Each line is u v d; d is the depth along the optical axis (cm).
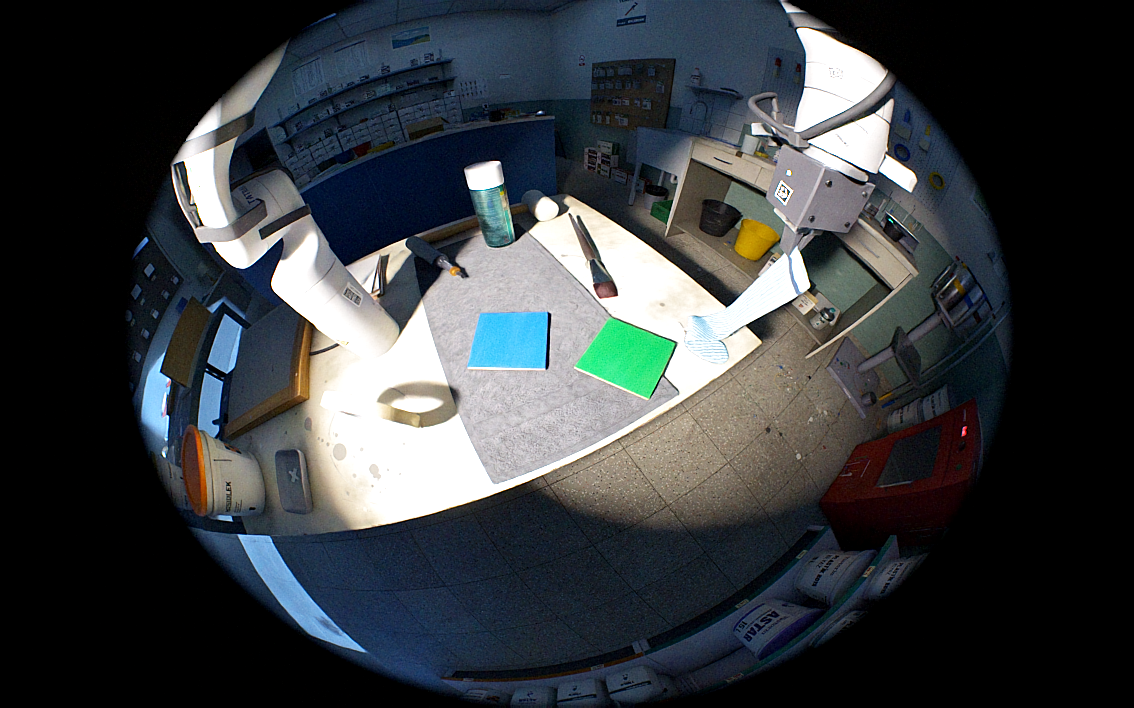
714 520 69.2
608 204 207.0
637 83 132.8
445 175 137.7
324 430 25.0
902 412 66.9
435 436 26.4
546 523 72.9
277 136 78.2
